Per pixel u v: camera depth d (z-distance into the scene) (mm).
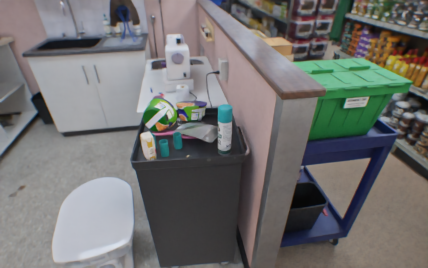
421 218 1686
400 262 1439
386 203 1791
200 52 2557
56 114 2332
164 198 1019
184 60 1474
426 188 1909
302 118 736
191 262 1318
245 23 6676
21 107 2755
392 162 2160
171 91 1567
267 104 823
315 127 1007
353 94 905
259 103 903
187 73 1523
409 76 2071
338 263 1434
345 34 2775
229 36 1199
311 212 1335
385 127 1085
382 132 1101
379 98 959
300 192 1475
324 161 1115
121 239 1099
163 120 1013
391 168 2096
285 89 673
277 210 971
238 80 1172
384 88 912
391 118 2228
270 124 814
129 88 2305
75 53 2041
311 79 731
